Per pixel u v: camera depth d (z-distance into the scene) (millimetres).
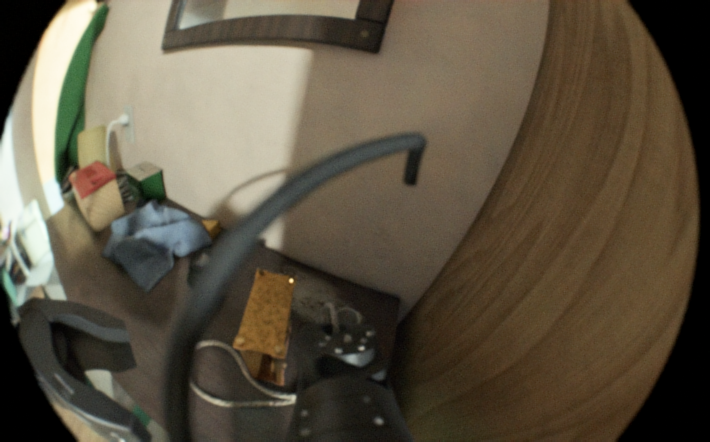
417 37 209
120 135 436
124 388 114
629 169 52
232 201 418
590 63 74
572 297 90
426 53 218
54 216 211
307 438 54
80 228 257
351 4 195
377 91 259
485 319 188
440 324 283
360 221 364
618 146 62
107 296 205
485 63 200
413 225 343
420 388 237
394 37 216
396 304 398
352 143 304
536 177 175
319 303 363
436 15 185
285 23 213
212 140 358
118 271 254
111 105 387
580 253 95
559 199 133
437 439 134
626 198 56
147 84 323
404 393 269
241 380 217
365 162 71
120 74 320
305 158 333
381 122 279
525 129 207
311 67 261
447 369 206
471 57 203
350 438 52
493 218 249
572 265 101
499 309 173
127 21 219
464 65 211
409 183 108
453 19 182
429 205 320
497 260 211
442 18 185
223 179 396
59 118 213
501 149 249
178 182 441
